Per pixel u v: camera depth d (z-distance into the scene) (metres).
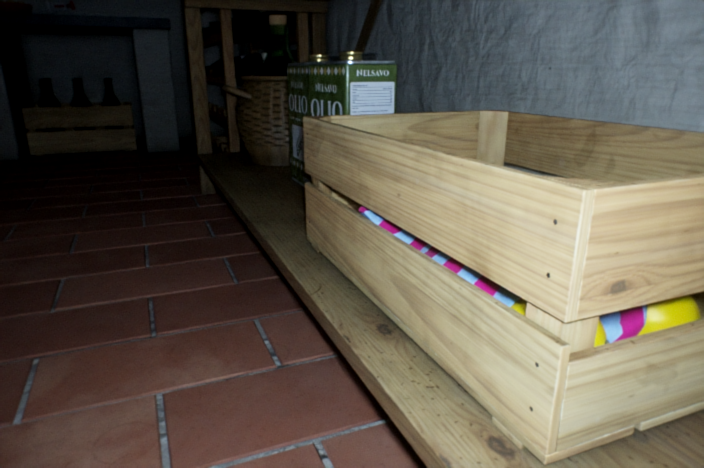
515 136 0.719
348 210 0.545
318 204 0.637
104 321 0.743
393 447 0.495
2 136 2.018
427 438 0.330
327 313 0.499
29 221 1.235
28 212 1.314
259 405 0.557
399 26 1.104
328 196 0.605
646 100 0.594
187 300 0.808
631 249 0.274
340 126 0.538
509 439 0.329
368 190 0.489
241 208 0.880
